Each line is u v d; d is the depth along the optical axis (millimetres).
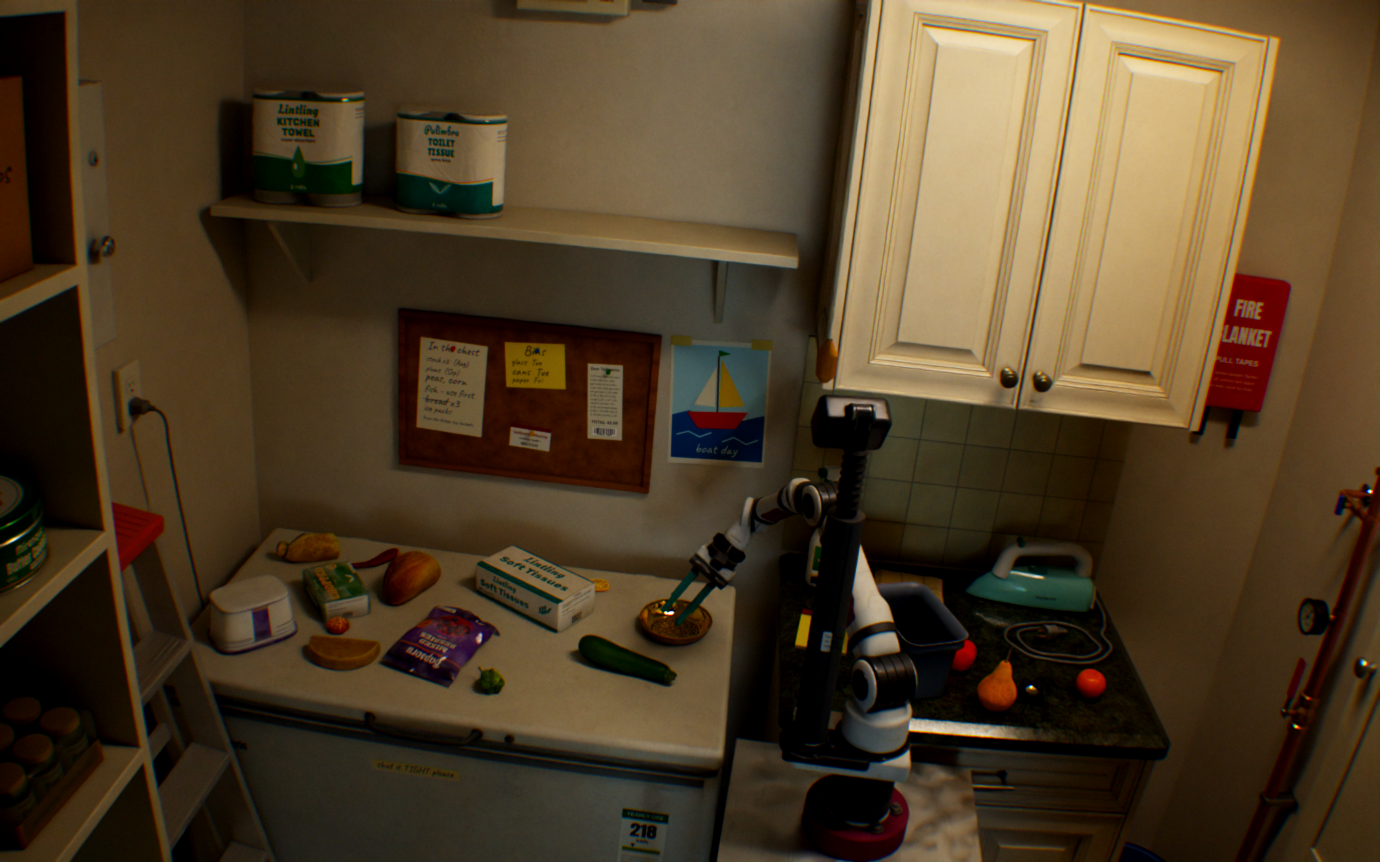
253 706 1978
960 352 1960
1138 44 1739
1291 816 2050
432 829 2031
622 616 2303
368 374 2434
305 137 2086
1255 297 2176
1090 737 1925
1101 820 2020
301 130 2081
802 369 2354
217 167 2164
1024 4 1739
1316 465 2167
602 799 1969
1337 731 1671
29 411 1180
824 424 1482
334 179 2115
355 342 2410
